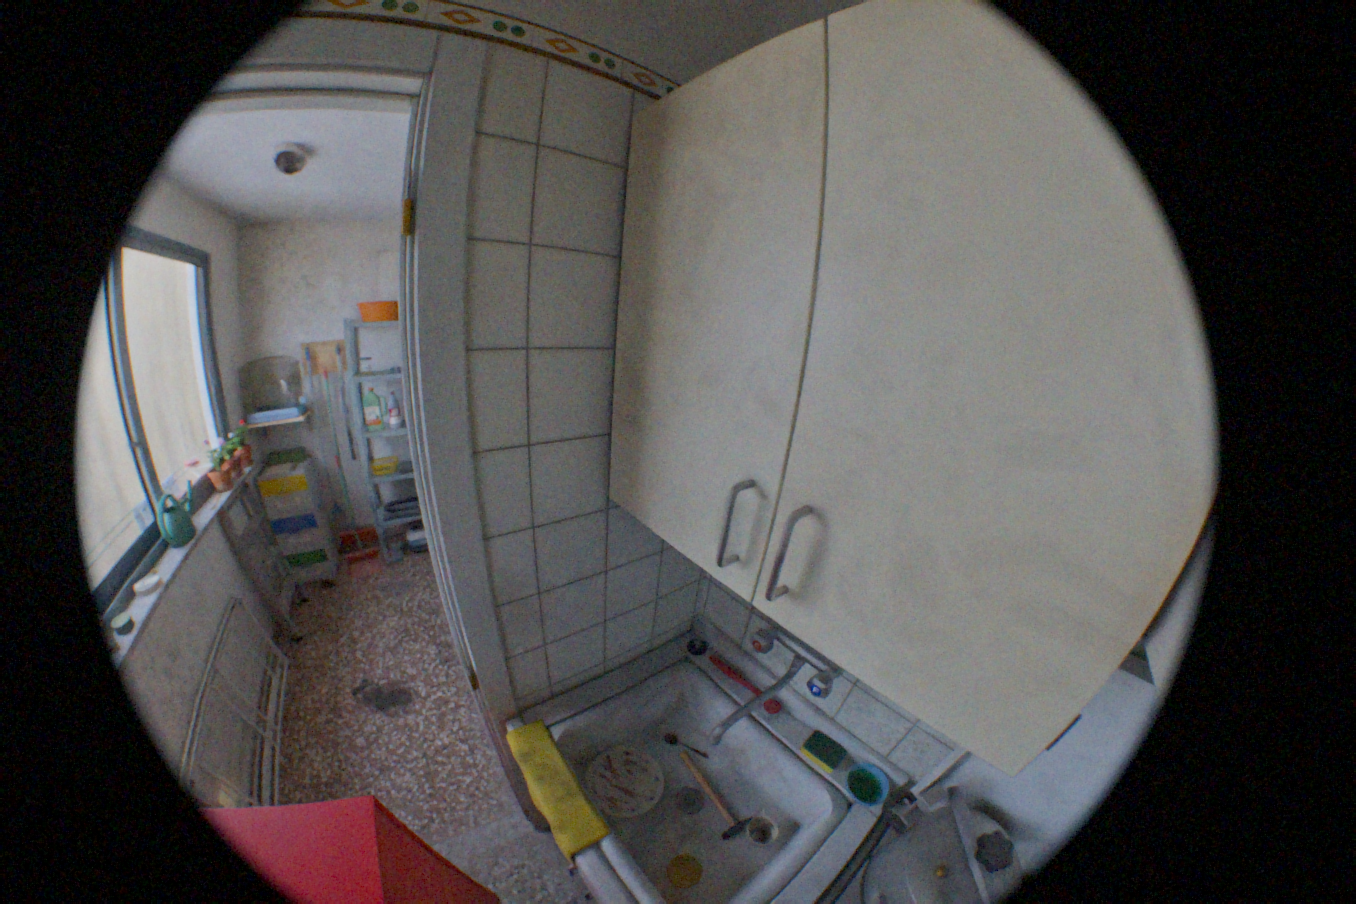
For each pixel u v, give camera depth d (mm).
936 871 260
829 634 333
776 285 328
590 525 681
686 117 366
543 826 978
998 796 335
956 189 181
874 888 316
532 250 459
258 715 989
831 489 318
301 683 1294
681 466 489
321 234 1652
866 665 299
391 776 1040
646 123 425
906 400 251
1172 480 101
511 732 660
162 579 611
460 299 416
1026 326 170
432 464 462
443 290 400
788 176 288
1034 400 174
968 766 390
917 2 134
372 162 1074
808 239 290
